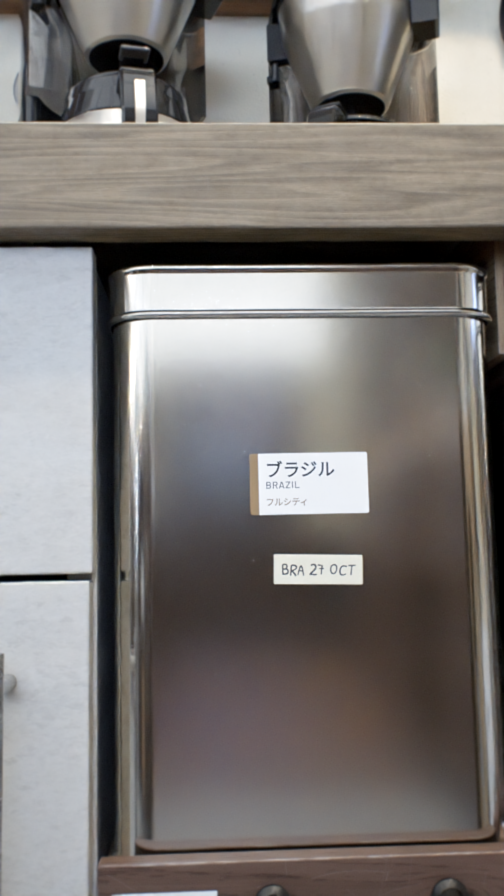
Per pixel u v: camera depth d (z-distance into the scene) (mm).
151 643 516
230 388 535
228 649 518
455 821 512
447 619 525
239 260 692
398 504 532
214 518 526
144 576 521
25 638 512
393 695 519
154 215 523
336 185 531
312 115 792
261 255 682
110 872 482
